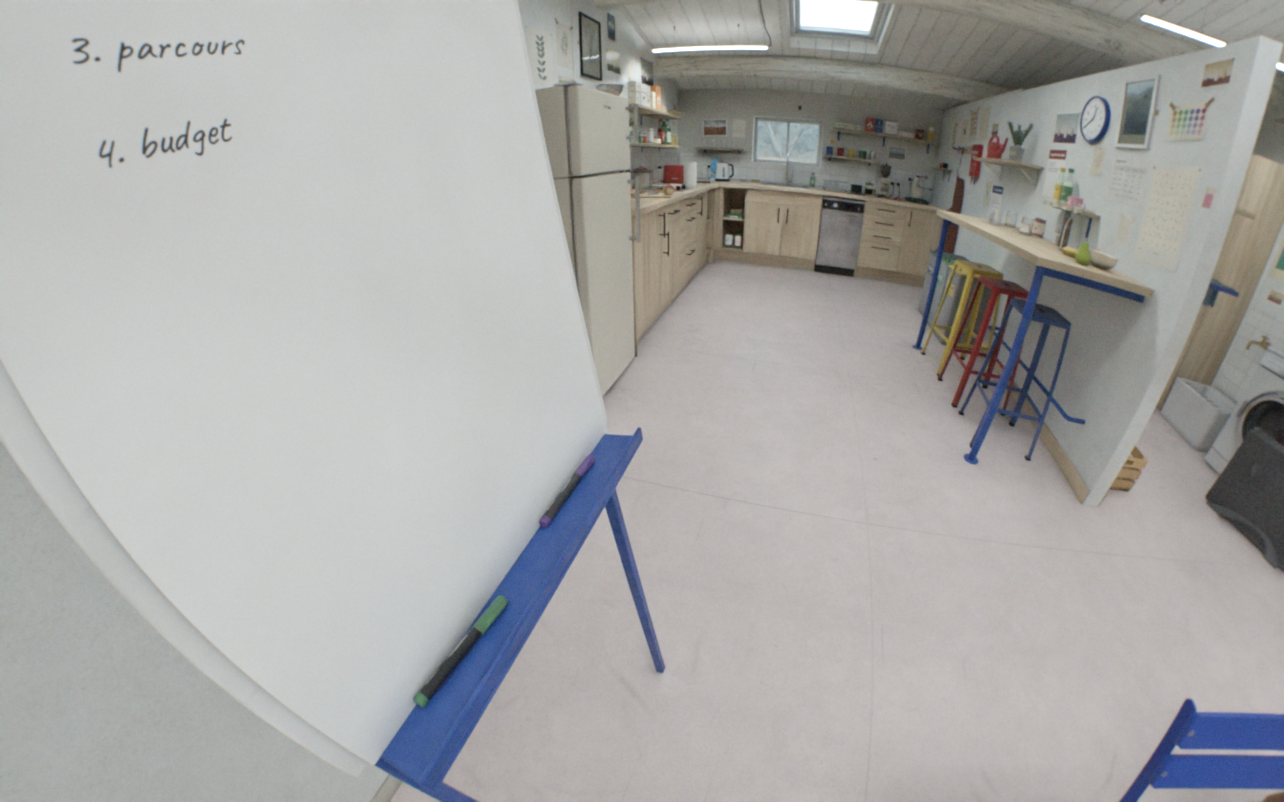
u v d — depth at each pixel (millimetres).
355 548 281
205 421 182
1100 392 1382
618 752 866
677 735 901
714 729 910
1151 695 650
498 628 389
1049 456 1709
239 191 188
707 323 3191
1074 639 907
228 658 178
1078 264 1204
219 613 176
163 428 158
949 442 1873
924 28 2230
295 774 479
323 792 528
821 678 1002
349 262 274
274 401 226
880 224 3980
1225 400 1492
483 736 882
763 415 2133
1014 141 1942
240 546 197
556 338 548
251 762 404
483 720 920
